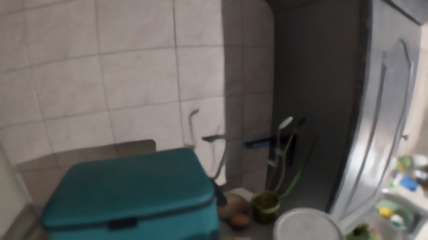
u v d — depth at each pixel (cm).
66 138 42.8
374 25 26.0
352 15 28.3
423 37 100.1
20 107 35.7
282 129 58.2
